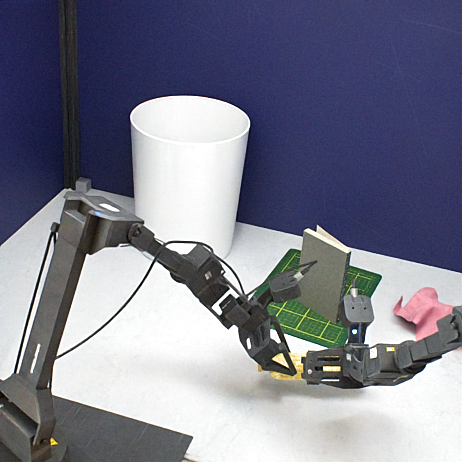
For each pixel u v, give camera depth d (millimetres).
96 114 1973
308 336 1624
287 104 1810
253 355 1353
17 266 1760
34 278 1727
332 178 1858
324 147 1830
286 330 1635
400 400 1488
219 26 1776
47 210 1969
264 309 1388
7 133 1749
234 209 1794
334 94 1766
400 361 1102
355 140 1799
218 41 1792
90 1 1842
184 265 1252
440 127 1728
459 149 1737
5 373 1472
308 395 1482
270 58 1773
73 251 1071
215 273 1315
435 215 1822
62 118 1973
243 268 1818
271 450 1361
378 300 1751
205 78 1842
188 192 1690
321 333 1635
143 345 1567
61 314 1094
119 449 1289
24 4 1703
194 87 1861
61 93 1942
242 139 1697
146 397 1446
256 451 1357
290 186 1901
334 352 1304
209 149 1644
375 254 1909
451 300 1772
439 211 1815
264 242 1918
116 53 1882
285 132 1842
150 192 1719
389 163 1800
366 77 1727
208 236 1764
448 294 1790
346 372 1290
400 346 1118
